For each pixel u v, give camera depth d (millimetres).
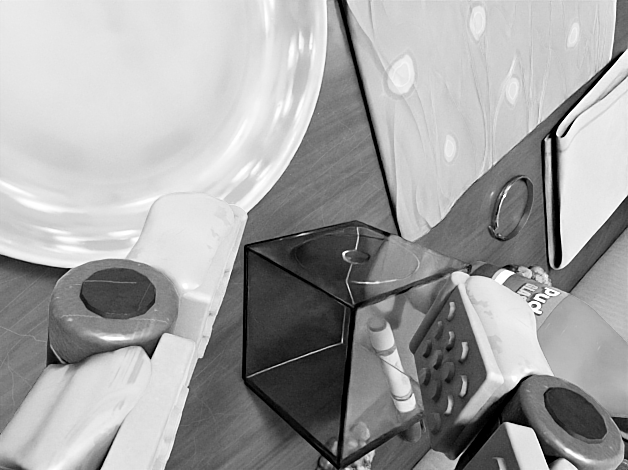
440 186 319
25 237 158
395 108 273
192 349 52
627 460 396
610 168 475
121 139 184
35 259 159
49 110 166
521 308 76
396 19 252
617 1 421
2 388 192
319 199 269
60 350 51
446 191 328
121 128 182
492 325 71
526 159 400
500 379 64
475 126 334
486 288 77
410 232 320
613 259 565
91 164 181
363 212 294
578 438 57
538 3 339
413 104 278
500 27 320
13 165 165
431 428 72
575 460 56
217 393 263
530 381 63
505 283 357
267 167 209
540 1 340
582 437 57
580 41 390
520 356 67
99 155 181
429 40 278
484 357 66
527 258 454
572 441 57
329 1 236
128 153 187
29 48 157
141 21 175
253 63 211
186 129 199
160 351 51
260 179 208
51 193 174
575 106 427
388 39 253
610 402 292
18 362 193
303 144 251
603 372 296
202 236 66
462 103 318
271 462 307
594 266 564
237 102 212
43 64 161
